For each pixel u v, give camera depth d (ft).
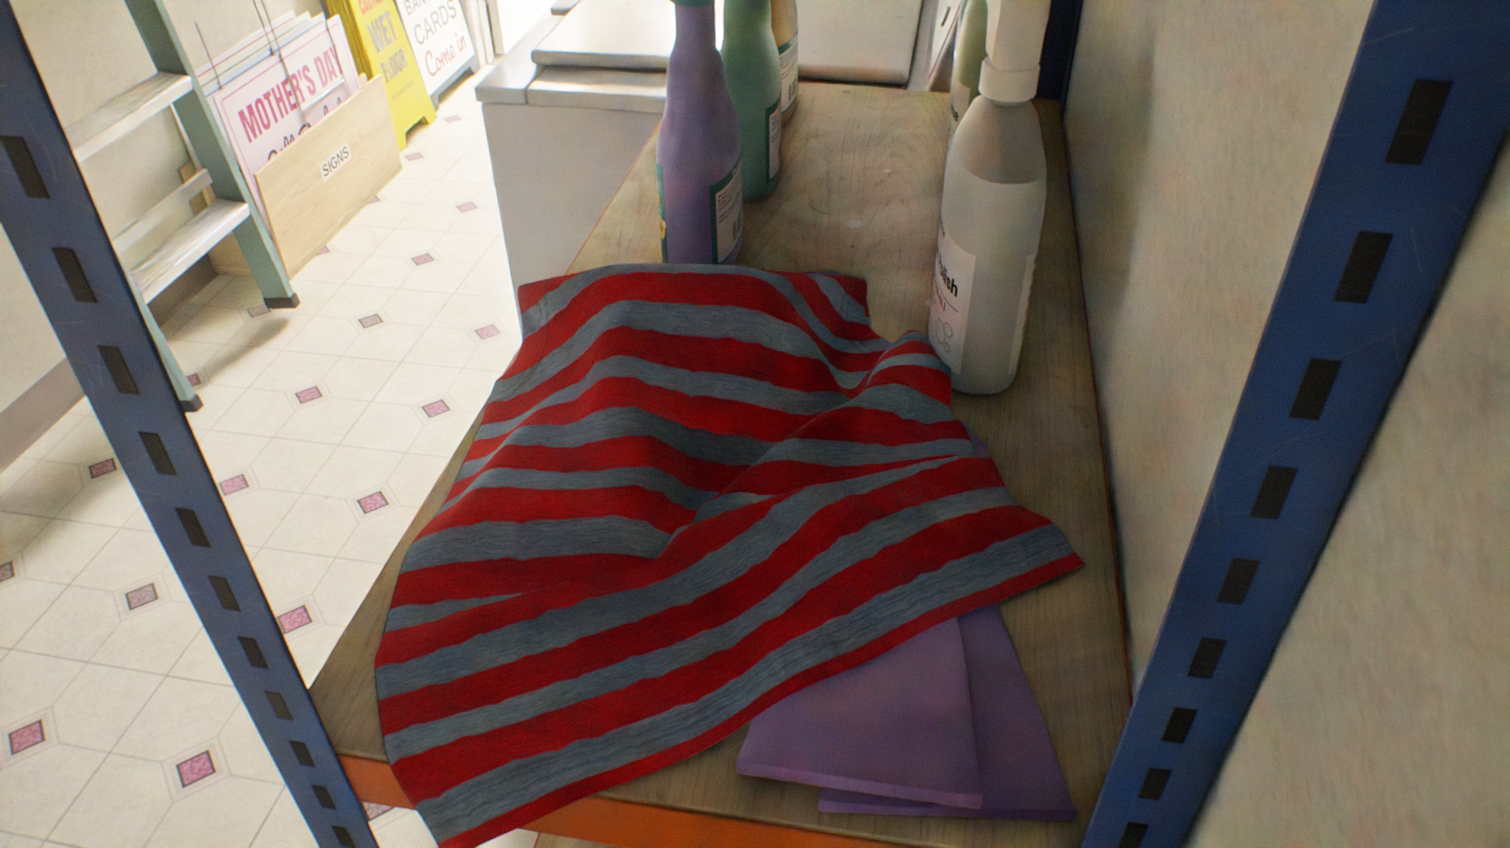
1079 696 1.721
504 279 8.909
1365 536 0.956
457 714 1.693
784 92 3.451
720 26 4.569
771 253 2.869
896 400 2.162
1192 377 1.624
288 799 5.081
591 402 2.097
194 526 1.333
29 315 7.138
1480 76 0.744
